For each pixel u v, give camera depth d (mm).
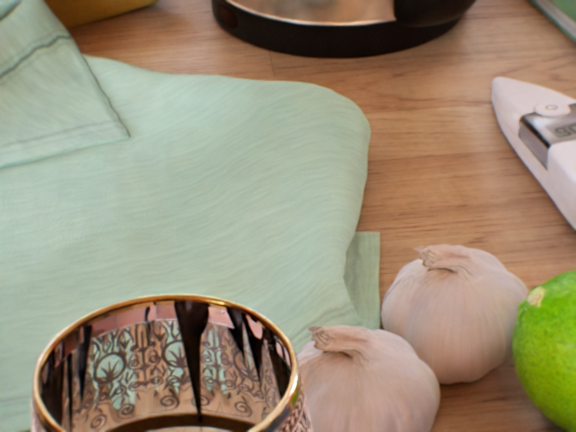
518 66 740
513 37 766
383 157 672
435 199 643
